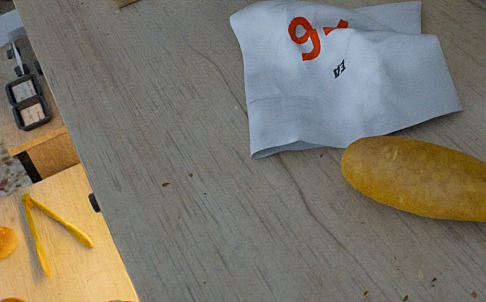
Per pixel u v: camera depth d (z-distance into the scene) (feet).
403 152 1.739
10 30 6.439
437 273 1.653
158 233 1.902
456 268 1.655
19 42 6.462
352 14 2.316
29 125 5.364
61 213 5.146
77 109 2.388
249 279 1.735
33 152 5.416
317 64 2.270
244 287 1.720
